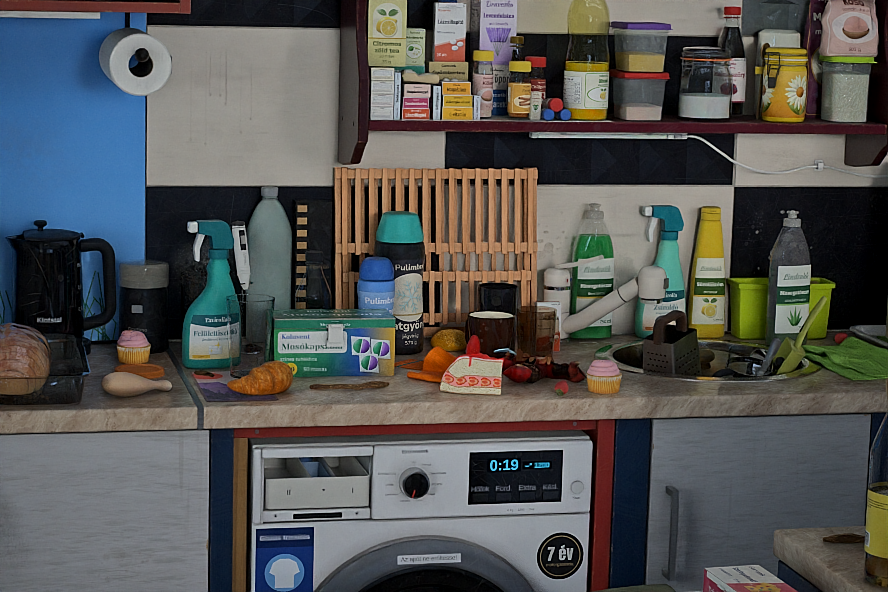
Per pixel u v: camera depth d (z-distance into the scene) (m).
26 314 3.960
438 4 4.070
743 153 4.380
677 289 4.332
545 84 4.144
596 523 3.820
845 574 2.734
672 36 4.314
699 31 4.318
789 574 2.893
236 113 4.139
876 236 4.474
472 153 4.256
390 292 4.017
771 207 4.412
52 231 3.984
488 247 4.238
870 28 4.215
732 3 4.324
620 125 4.103
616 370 3.804
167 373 3.874
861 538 2.874
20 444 3.565
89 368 3.900
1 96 4.036
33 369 3.627
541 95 4.136
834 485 3.904
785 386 3.905
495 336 3.990
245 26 4.123
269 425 3.635
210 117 4.129
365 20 3.999
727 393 3.830
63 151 4.077
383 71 3.990
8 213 4.073
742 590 2.689
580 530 3.815
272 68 4.141
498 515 3.784
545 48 4.260
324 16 4.150
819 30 4.307
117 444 3.601
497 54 4.150
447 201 4.259
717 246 4.342
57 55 4.046
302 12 4.141
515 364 3.852
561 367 3.875
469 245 4.232
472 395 3.756
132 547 3.635
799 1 4.359
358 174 4.173
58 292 3.956
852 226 4.458
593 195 4.324
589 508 3.807
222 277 3.916
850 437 3.896
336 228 4.178
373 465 3.709
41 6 3.723
